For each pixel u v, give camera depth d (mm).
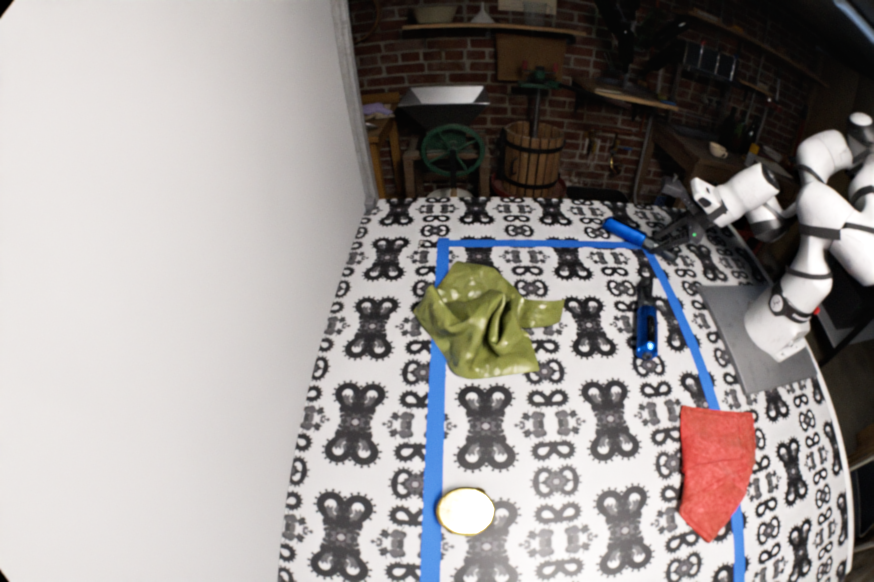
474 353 561
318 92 545
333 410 536
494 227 857
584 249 793
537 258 774
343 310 686
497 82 1643
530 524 398
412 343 627
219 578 214
